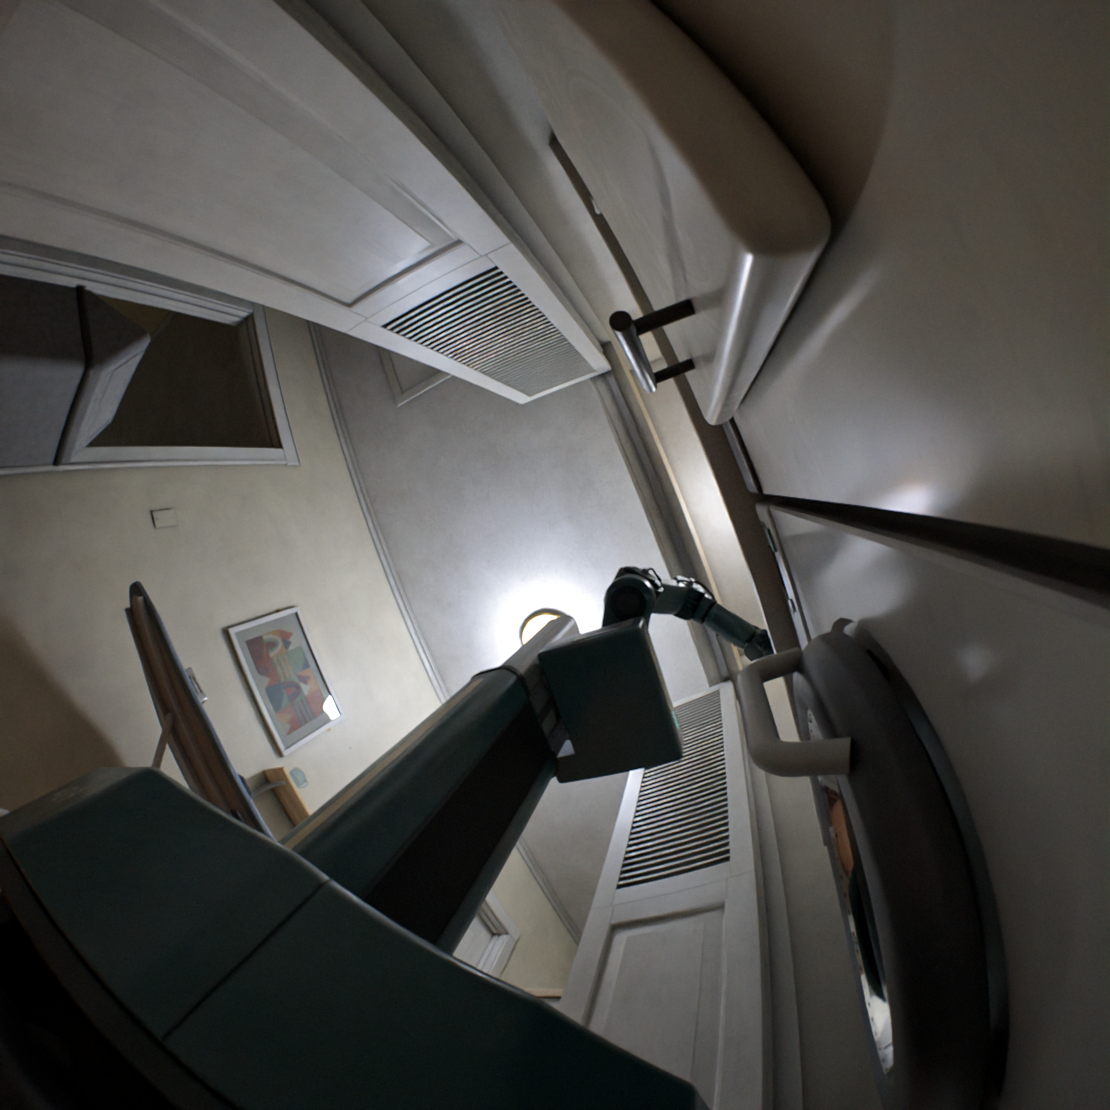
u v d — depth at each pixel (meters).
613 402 1.836
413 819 0.463
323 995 0.094
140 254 0.363
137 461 1.373
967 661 0.130
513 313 1.088
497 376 1.480
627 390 1.817
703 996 0.559
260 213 0.430
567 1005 0.639
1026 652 0.090
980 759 0.127
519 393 1.736
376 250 0.632
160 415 3.300
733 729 1.459
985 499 0.096
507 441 2.585
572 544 2.586
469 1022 0.107
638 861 1.064
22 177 0.149
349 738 2.072
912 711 0.232
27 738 0.713
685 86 0.094
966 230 0.058
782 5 0.054
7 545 0.795
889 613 0.212
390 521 2.819
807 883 0.853
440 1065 0.088
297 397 2.487
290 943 0.106
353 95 0.315
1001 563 0.105
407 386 2.669
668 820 1.153
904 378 0.117
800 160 0.102
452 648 2.842
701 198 0.113
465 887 0.486
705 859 1.022
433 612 2.836
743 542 0.682
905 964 0.124
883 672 0.252
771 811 1.151
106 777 0.154
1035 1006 0.063
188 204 0.343
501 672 0.814
